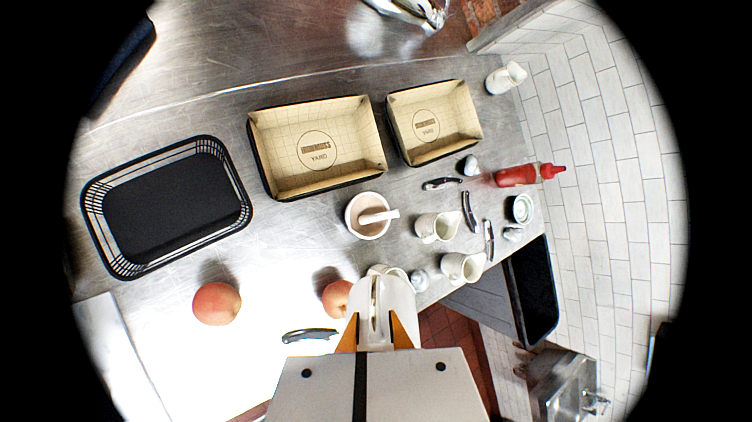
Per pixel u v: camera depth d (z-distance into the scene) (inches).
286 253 21.40
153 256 17.35
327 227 22.78
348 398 5.58
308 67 21.86
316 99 20.34
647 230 33.06
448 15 23.47
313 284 22.34
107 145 15.95
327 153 22.48
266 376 20.77
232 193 19.55
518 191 32.90
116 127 16.16
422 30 26.67
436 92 26.14
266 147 20.44
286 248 21.40
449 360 6.40
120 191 16.36
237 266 19.89
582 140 37.17
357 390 5.73
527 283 53.34
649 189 31.28
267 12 20.27
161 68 17.24
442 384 5.78
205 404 18.78
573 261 45.16
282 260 21.28
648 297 35.14
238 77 19.60
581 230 42.11
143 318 17.13
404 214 25.96
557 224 45.63
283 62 20.99
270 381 20.90
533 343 46.88
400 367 6.31
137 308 16.97
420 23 24.13
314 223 22.31
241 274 20.01
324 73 22.51
